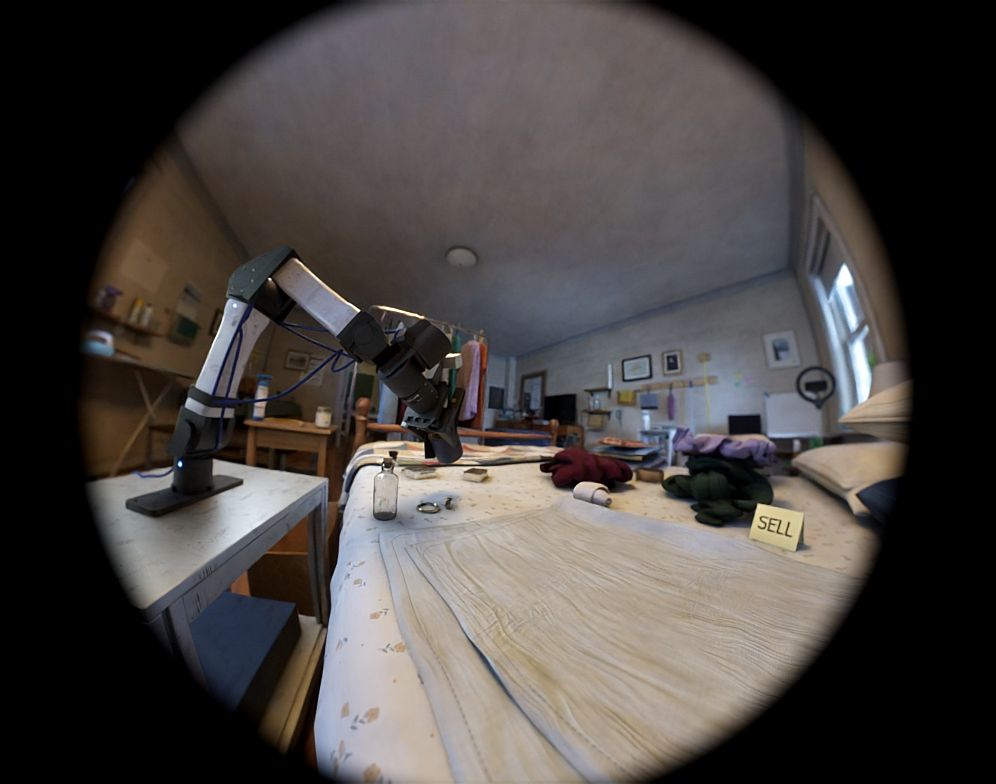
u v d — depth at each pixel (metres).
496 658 0.096
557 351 4.466
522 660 0.097
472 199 1.489
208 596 0.104
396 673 0.082
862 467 0.160
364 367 6.753
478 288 2.801
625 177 1.120
